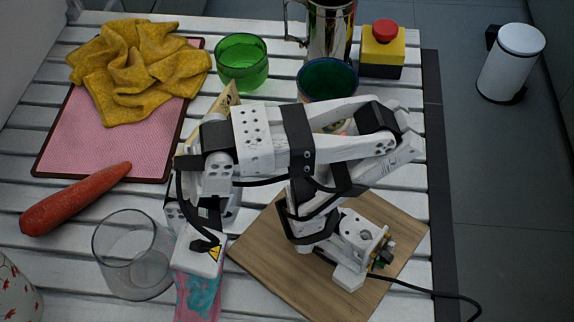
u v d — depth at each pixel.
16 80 0.727
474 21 2.155
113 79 0.740
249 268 0.554
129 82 0.709
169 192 0.405
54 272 0.570
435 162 0.651
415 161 0.658
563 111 1.681
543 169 1.678
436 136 0.677
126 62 0.759
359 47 0.786
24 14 0.731
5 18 0.690
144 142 0.678
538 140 1.753
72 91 0.741
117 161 0.659
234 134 0.356
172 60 0.732
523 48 1.648
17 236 0.600
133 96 0.714
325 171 0.457
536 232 1.537
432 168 0.645
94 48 0.793
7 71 0.705
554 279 1.444
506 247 1.510
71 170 0.653
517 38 1.676
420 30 2.129
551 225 1.550
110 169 0.620
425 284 0.548
